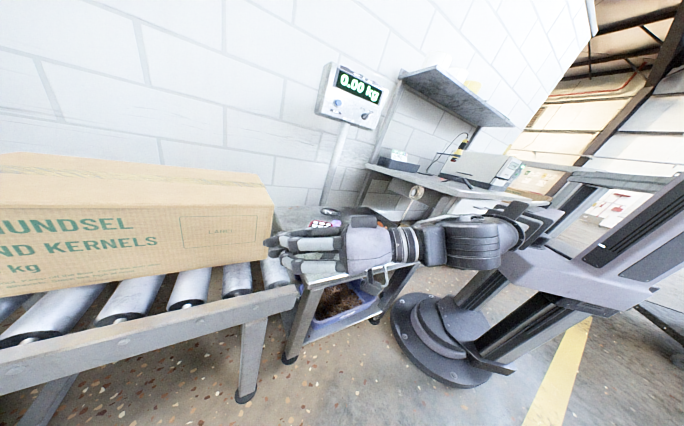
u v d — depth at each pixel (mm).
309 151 975
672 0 4618
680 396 850
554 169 1446
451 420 595
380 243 202
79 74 529
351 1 711
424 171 1525
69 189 245
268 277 376
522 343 622
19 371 196
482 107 1074
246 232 353
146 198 266
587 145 7555
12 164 279
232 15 597
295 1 644
